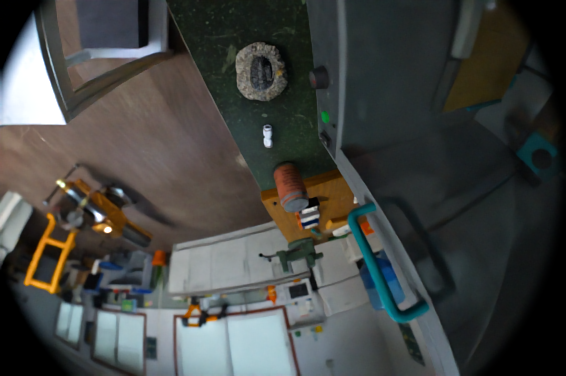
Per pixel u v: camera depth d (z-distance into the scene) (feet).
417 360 2.303
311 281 7.124
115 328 6.358
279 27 0.604
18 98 0.343
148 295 7.854
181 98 2.902
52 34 0.319
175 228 6.803
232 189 5.429
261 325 6.326
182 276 6.757
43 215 4.121
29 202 3.329
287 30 0.619
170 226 6.589
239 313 6.682
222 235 8.095
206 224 6.986
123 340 5.915
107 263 6.198
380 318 4.832
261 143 1.096
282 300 5.750
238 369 4.994
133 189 4.427
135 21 1.265
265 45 0.626
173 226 6.632
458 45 0.251
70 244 3.936
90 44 1.203
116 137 3.053
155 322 6.672
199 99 3.018
